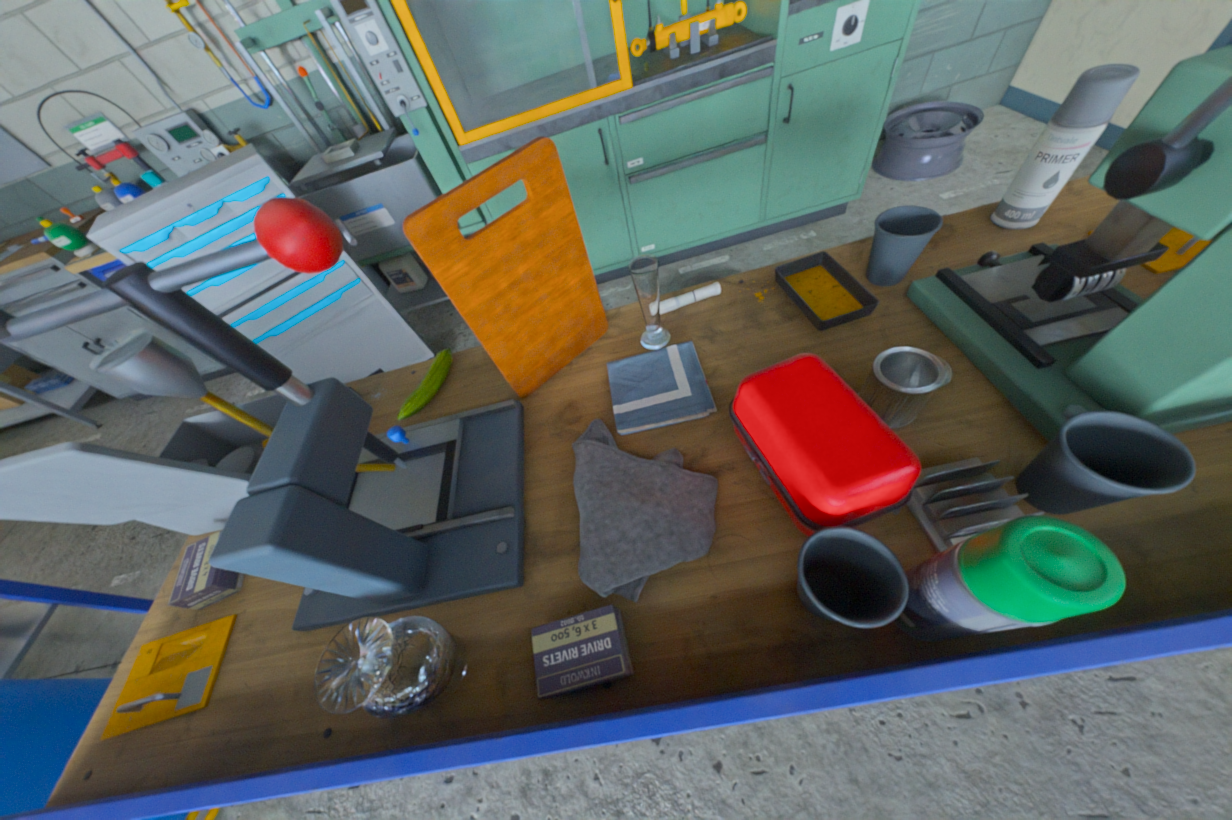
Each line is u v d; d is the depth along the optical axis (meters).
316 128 1.983
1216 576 0.362
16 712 0.904
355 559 0.410
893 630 0.393
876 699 0.293
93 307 0.312
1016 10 2.082
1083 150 0.558
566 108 1.586
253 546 0.331
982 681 0.285
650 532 0.458
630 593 0.461
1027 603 0.242
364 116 2.049
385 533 0.461
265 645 0.539
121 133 1.975
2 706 0.895
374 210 1.874
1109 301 0.499
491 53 1.917
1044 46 2.148
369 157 1.748
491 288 0.533
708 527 0.467
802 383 0.438
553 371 0.704
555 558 0.515
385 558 0.452
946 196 2.069
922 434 0.498
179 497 0.534
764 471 0.449
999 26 2.127
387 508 0.577
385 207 1.871
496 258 0.515
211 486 0.517
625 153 1.739
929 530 0.429
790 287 0.664
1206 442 0.424
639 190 1.877
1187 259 0.548
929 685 0.291
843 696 0.298
